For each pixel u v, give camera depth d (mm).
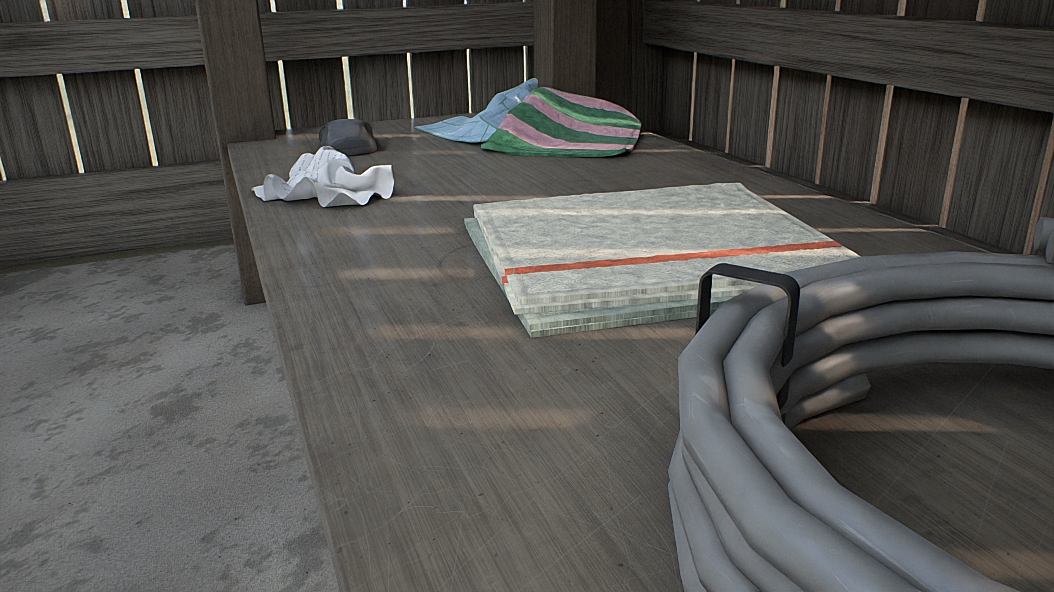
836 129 1076
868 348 387
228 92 997
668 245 580
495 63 1457
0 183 1223
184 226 1338
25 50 1155
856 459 358
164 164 1317
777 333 323
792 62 1066
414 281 568
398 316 512
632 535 314
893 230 649
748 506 219
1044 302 388
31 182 1236
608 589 288
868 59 945
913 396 408
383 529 321
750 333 317
